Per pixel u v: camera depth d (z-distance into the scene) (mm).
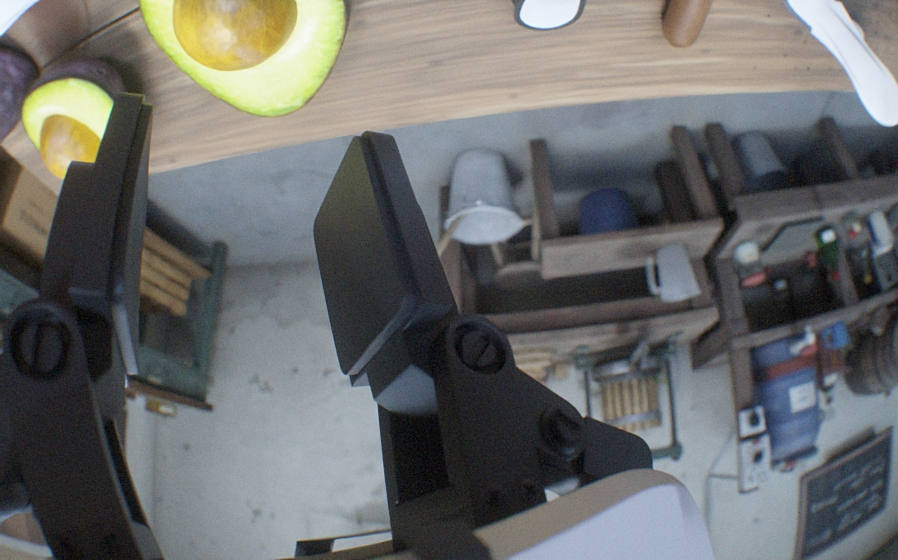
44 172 247
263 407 1966
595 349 1474
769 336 1218
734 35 167
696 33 150
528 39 180
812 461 1268
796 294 1592
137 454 1778
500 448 56
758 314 1700
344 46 182
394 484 67
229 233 2056
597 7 163
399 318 67
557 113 1370
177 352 2200
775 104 1265
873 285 1463
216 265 2061
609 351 1527
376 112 219
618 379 1358
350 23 171
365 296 76
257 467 1812
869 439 1157
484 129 1439
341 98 209
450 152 1543
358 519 1630
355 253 81
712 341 1435
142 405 1662
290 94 158
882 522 821
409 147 1516
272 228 2010
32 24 138
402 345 68
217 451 1878
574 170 1637
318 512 1667
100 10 145
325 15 129
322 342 2086
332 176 1656
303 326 2146
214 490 1769
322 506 1680
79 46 160
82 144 160
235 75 148
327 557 56
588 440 73
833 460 1189
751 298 1745
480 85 204
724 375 1618
